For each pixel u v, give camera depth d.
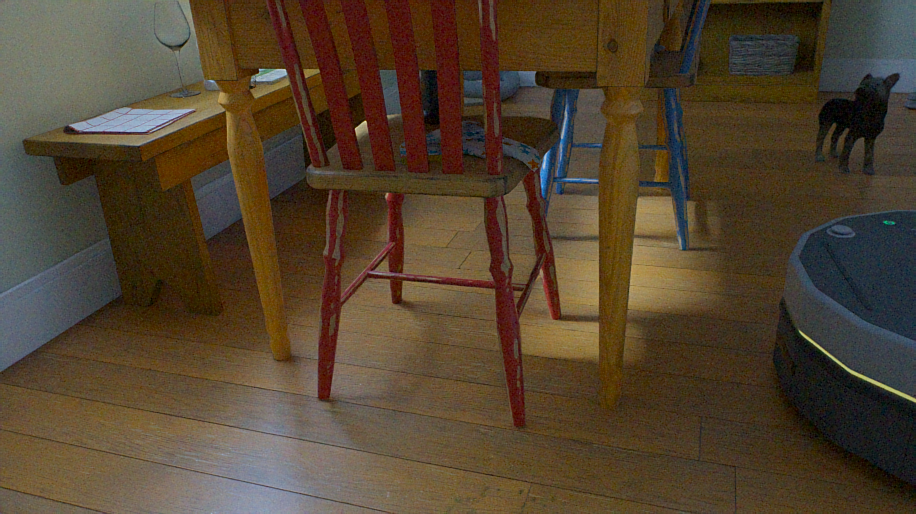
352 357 1.513
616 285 1.194
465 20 1.090
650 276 1.780
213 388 1.436
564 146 2.237
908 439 1.037
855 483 1.112
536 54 1.077
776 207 2.144
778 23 3.363
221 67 1.248
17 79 1.527
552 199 2.301
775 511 1.069
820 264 1.231
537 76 1.856
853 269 1.208
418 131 1.119
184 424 1.334
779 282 1.717
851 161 2.489
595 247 1.952
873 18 3.265
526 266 1.867
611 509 1.090
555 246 1.971
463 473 1.177
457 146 1.115
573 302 1.680
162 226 1.644
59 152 1.475
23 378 1.504
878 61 3.318
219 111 1.639
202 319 1.697
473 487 1.147
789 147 2.668
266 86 1.879
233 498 1.152
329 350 1.344
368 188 1.178
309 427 1.307
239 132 1.306
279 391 1.417
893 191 2.214
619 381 1.294
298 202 2.397
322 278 1.864
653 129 2.982
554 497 1.116
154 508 1.140
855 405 1.092
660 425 1.262
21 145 1.550
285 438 1.282
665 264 1.836
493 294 1.736
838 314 1.093
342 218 1.271
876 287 1.148
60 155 1.477
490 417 1.307
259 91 1.824
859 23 3.290
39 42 1.569
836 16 3.307
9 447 1.298
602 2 1.011
